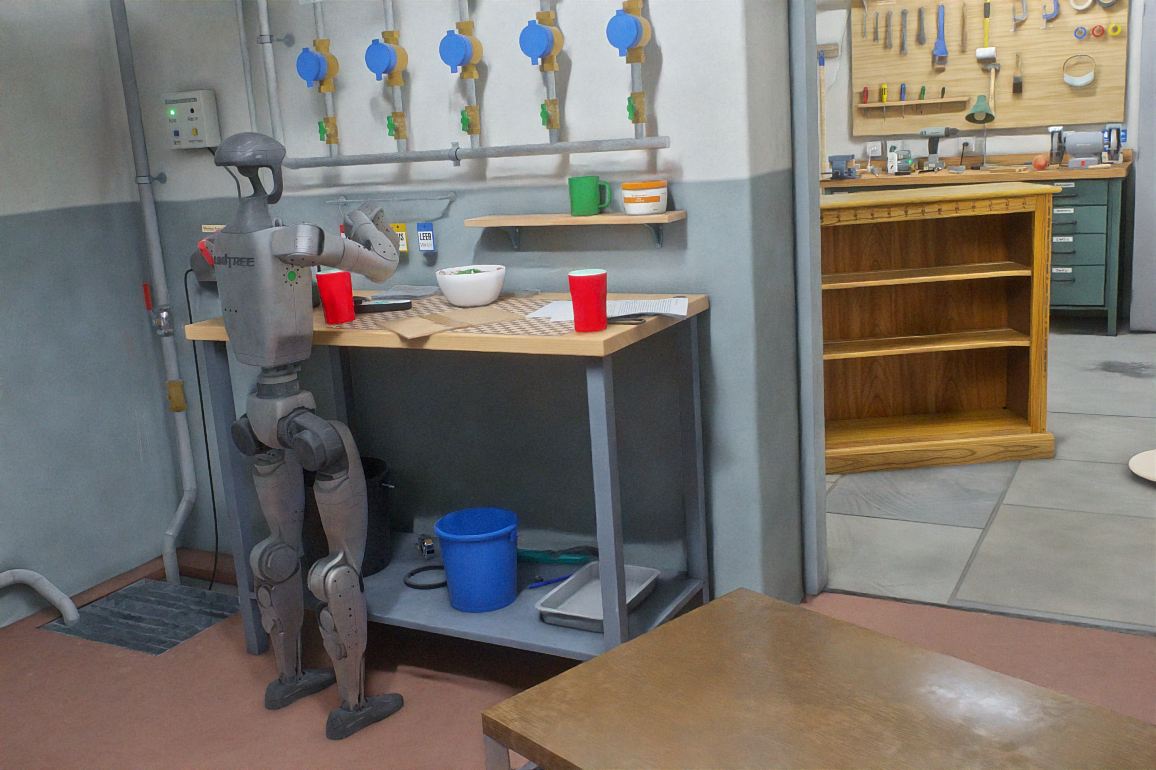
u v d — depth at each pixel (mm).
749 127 2570
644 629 2540
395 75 2852
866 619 2919
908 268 4217
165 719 2655
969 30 6501
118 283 3543
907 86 6731
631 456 2899
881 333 4285
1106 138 6324
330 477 2439
